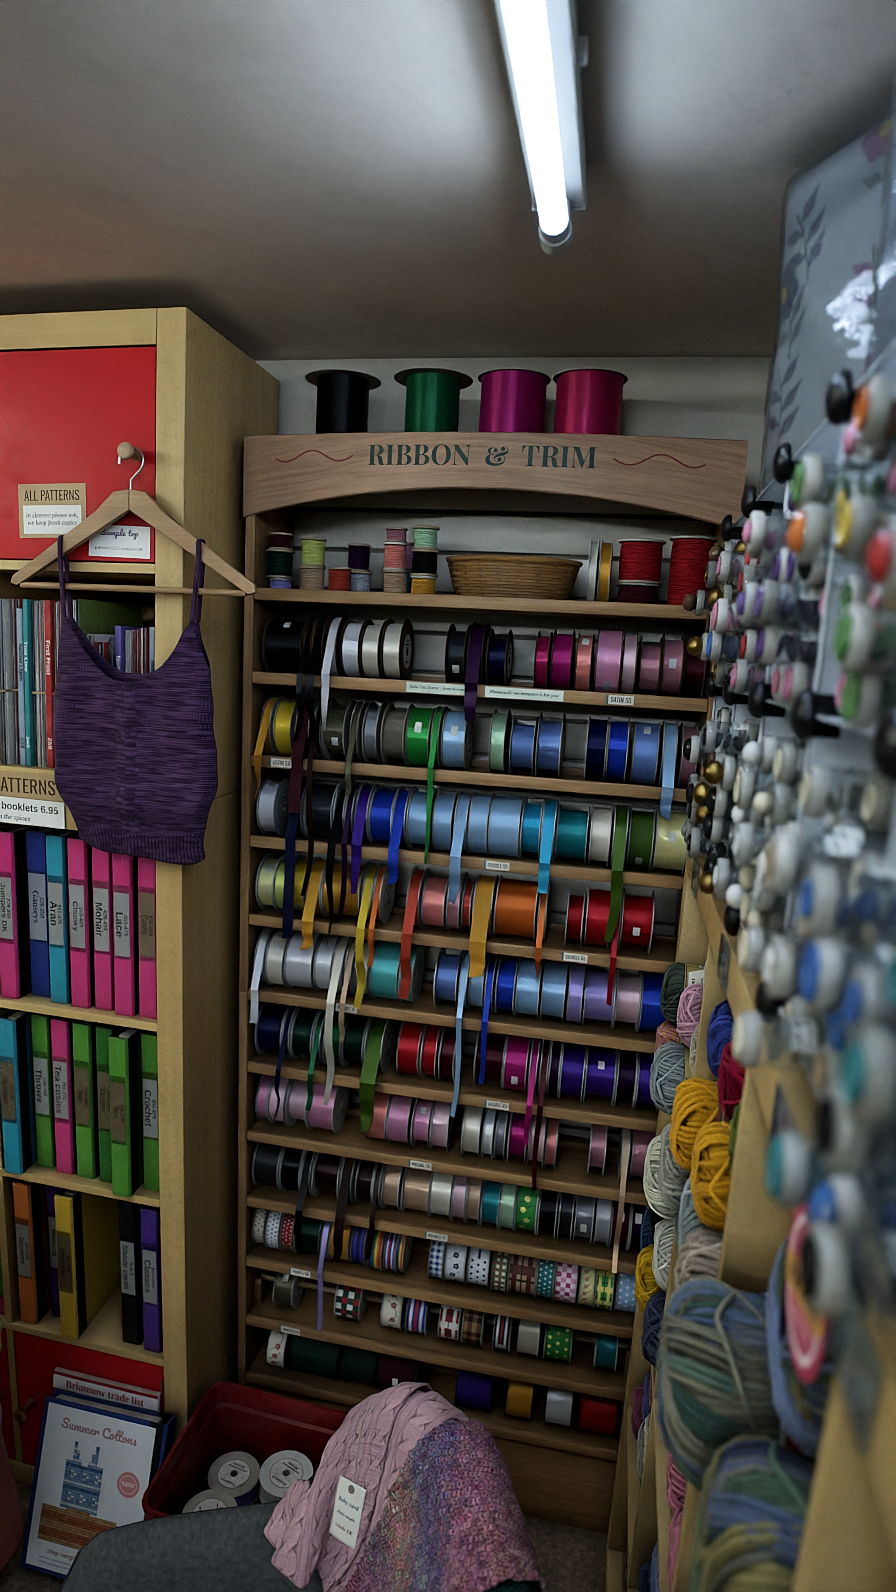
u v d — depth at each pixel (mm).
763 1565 524
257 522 1578
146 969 1560
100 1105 1635
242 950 1709
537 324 1455
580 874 1552
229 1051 1759
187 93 858
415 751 1605
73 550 1445
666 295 1304
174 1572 1129
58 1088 1649
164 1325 1663
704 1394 675
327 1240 1799
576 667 1517
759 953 643
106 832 1475
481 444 1432
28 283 1368
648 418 1602
